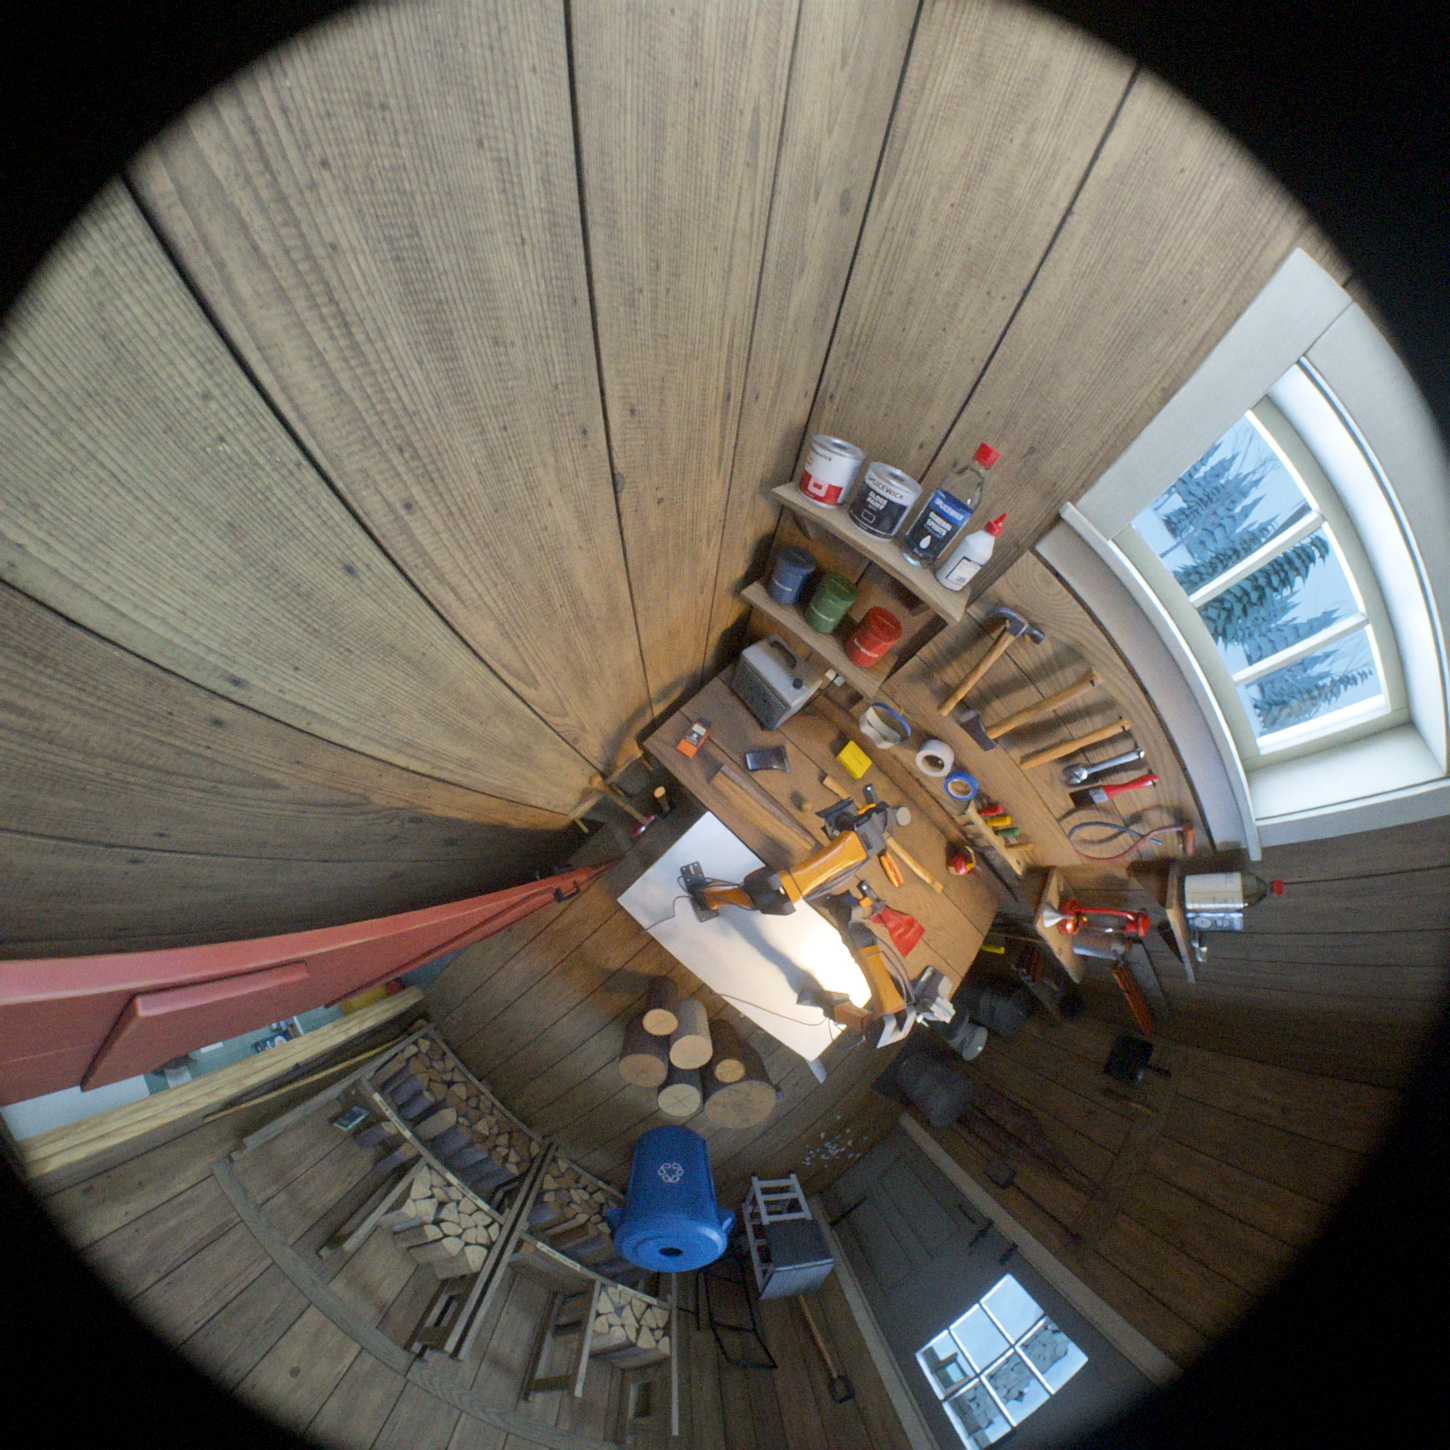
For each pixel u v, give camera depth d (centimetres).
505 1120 91.5
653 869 92.2
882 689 84.0
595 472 29.2
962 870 88.0
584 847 174.3
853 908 68.4
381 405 9.2
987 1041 107.7
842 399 35.9
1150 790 26.3
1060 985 69.8
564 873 75.7
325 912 32.1
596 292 11.1
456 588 27.3
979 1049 105.6
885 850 97.7
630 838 170.9
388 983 123.2
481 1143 67.2
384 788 34.5
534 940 151.7
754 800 94.3
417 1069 81.6
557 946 151.9
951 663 59.6
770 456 47.3
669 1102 92.7
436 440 14.6
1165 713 20.3
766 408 35.7
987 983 119.9
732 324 19.7
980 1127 57.9
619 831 179.1
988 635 47.6
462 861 69.6
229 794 12.4
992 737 56.2
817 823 100.5
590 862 171.5
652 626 67.7
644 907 87.9
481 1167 57.4
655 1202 54.2
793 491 49.5
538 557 33.2
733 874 92.9
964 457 29.8
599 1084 119.4
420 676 30.5
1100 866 44.4
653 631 69.6
